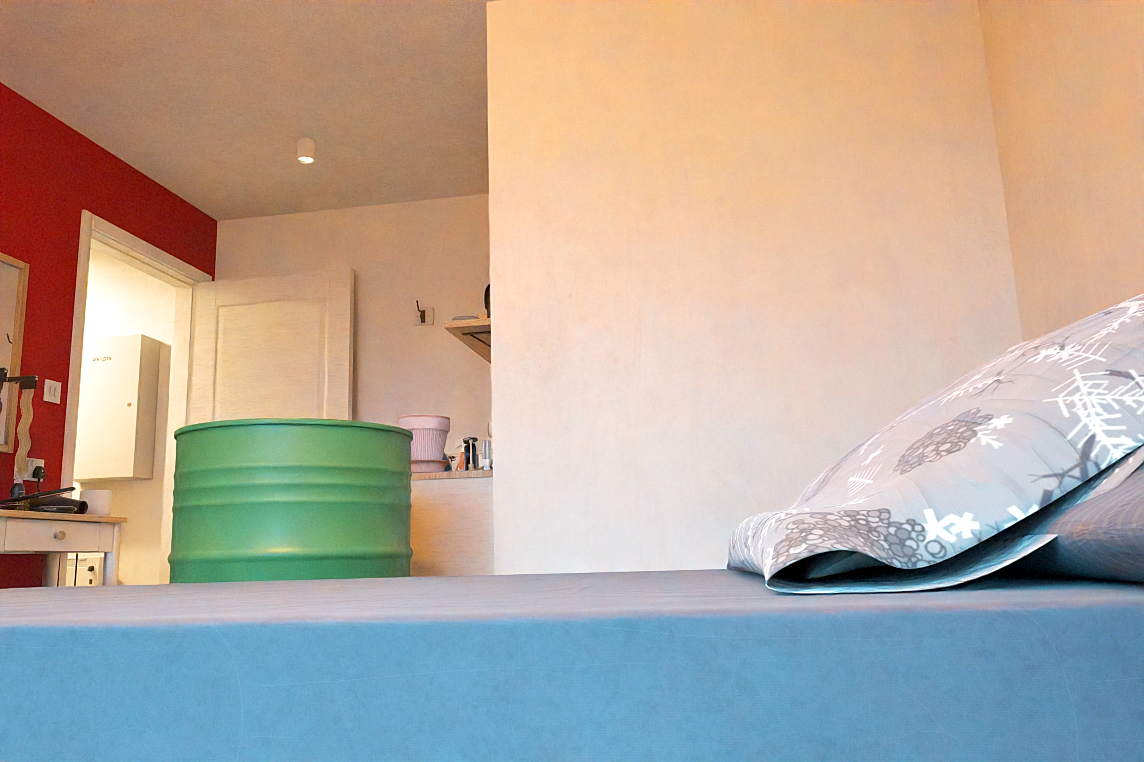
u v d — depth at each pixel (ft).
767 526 2.521
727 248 9.221
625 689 1.664
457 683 1.720
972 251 8.779
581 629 1.688
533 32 10.068
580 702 1.675
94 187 13.234
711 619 1.650
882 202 9.023
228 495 6.829
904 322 8.772
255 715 1.781
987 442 2.434
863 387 8.730
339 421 7.055
